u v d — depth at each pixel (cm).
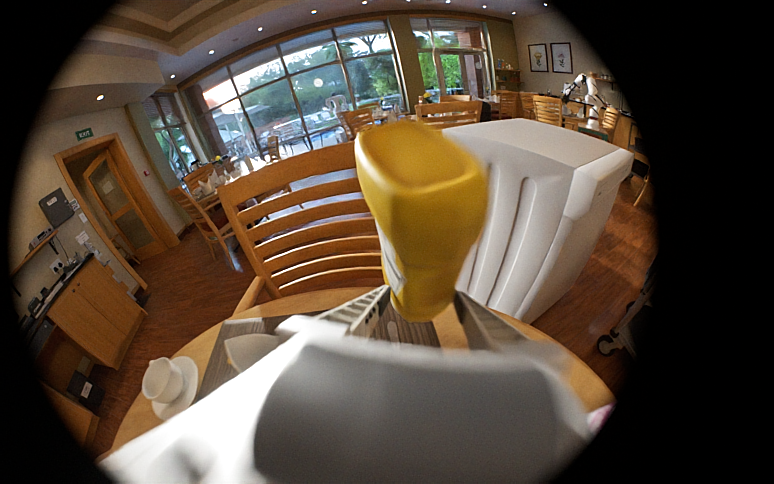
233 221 56.2
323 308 40.2
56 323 67.8
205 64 306.2
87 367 100.5
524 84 336.4
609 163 23.9
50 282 87.3
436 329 29.8
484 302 83.5
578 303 67.0
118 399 88.2
